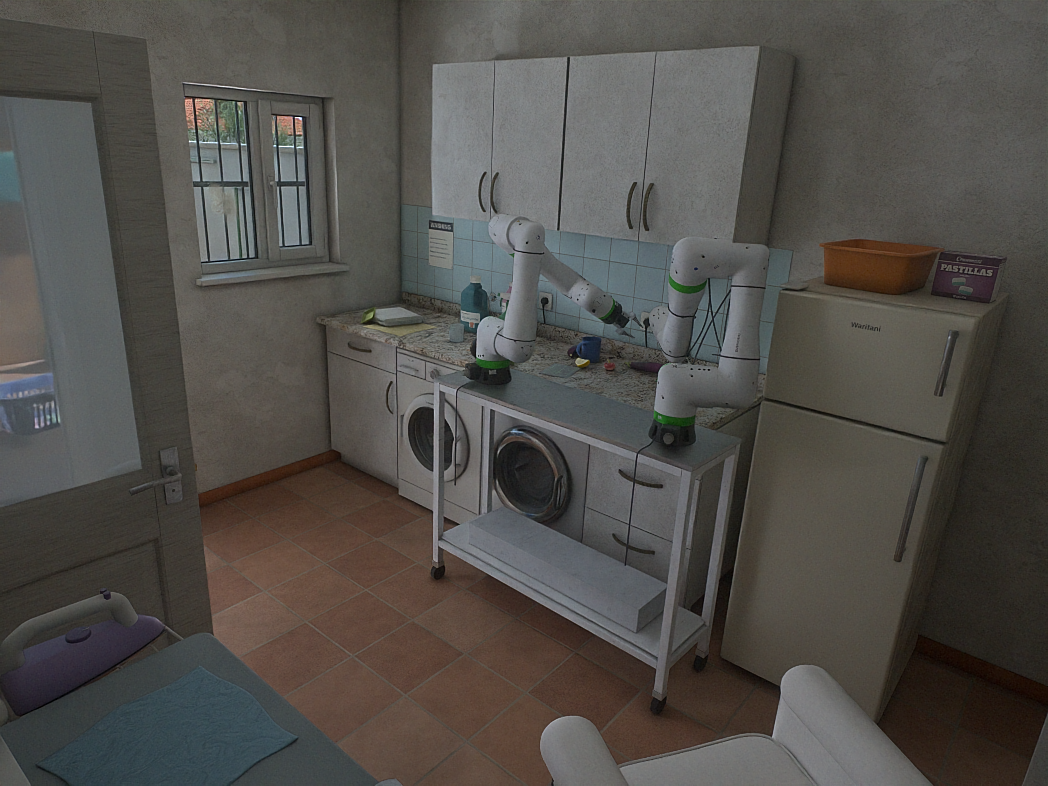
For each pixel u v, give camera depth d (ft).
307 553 10.861
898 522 7.059
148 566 5.958
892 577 7.215
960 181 7.868
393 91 13.078
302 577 10.255
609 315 9.470
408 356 11.695
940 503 7.391
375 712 7.870
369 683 8.291
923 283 7.705
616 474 9.455
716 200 8.558
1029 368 7.834
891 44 8.007
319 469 13.682
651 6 9.712
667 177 8.902
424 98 12.813
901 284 7.160
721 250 7.137
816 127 8.699
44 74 4.586
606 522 9.748
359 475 13.510
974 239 7.902
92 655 4.255
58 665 4.107
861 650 7.594
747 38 8.994
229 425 12.143
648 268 10.613
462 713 7.913
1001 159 7.589
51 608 5.447
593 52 10.431
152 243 5.327
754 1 8.844
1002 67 7.415
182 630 6.312
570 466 9.949
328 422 13.755
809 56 8.577
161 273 5.428
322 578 10.253
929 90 7.870
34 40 4.505
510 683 8.393
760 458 7.863
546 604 8.872
